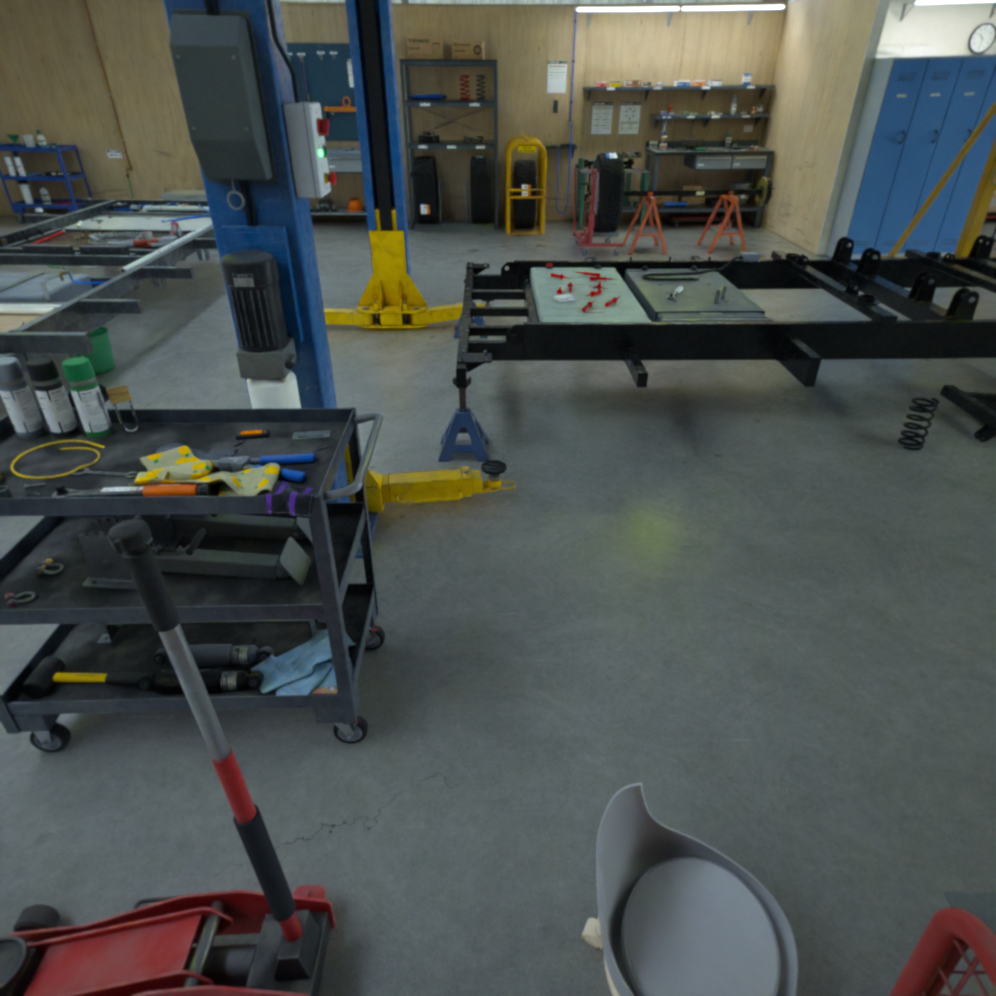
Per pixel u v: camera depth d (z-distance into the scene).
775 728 2.106
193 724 2.118
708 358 3.737
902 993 0.817
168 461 1.761
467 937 1.597
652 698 2.203
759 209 9.059
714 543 2.941
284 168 2.182
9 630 2.483
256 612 1.737
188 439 1.905
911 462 3.564
